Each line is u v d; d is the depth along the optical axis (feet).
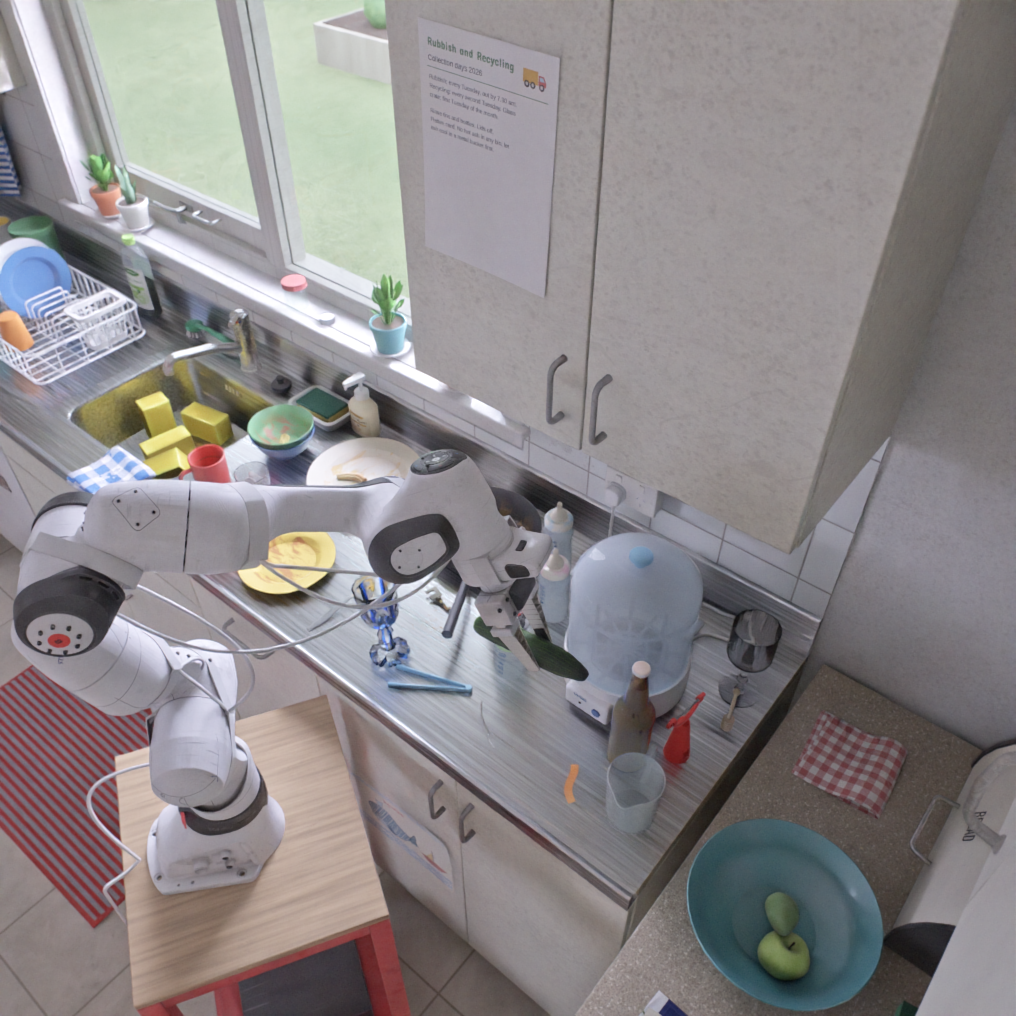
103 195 8.248
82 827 7.852
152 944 4.562
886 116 2.604
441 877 6.307
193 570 3.440
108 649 3.700
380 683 5.391
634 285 3.533
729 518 3.882
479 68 3.443
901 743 5.062
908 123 2.576
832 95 2.669
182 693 4.143
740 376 3.440
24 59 7.848
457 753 5.042
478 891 5.977
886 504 4.624
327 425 7.057
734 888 4.424
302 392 7.375
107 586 3.325
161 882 4.766
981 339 3.857
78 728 8.585
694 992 4.124
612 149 3.262
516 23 3.236
